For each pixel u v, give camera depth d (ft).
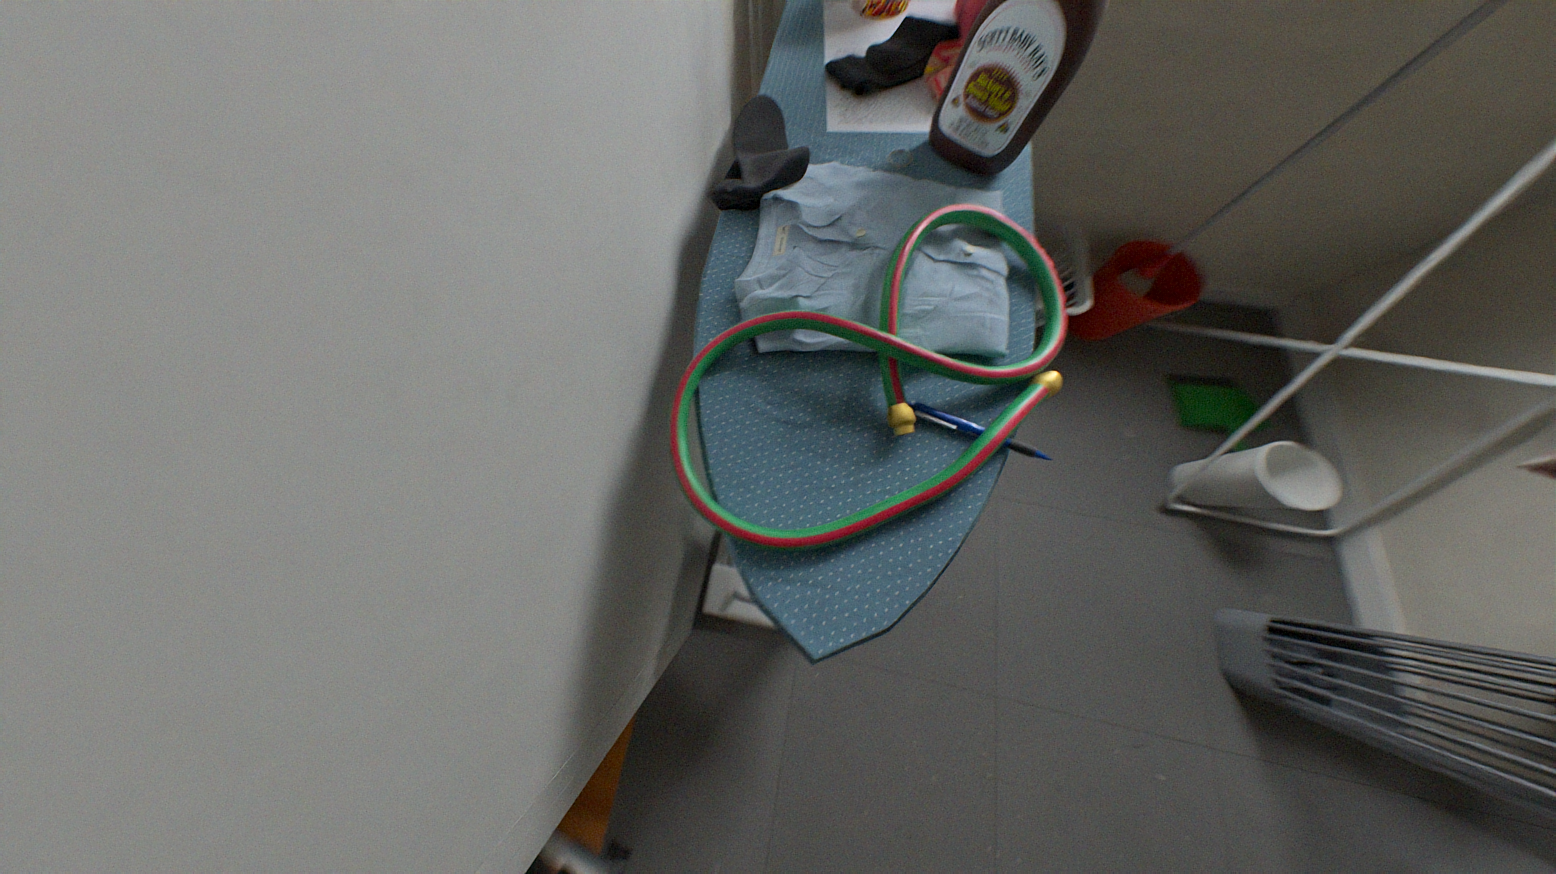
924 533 0.969
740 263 1.257
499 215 0.584
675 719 3.235
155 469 0.307
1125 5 2.388
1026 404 0.991
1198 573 3.519
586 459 0.988
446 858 0.743
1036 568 3.561
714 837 2.979
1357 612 3.375
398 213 0.446
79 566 0.281
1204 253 3.934
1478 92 2.441
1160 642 3.346
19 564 0.258
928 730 3.174
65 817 0.296
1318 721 2.738
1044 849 2.916
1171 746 3.106
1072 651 3.338
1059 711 3.198
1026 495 3.780
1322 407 3.845
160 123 0.279
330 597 0.451
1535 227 2.899
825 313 1.021
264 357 0.357
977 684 3.273
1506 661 2.694
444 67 0.465
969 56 1.117
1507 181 2.851
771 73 1.568
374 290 0.436
